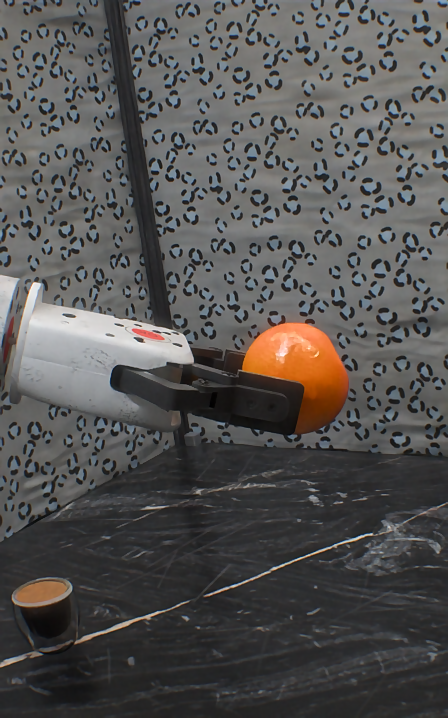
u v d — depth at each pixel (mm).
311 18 1209
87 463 1354
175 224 1424
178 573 1044
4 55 1206
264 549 1074
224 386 535
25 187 1247
